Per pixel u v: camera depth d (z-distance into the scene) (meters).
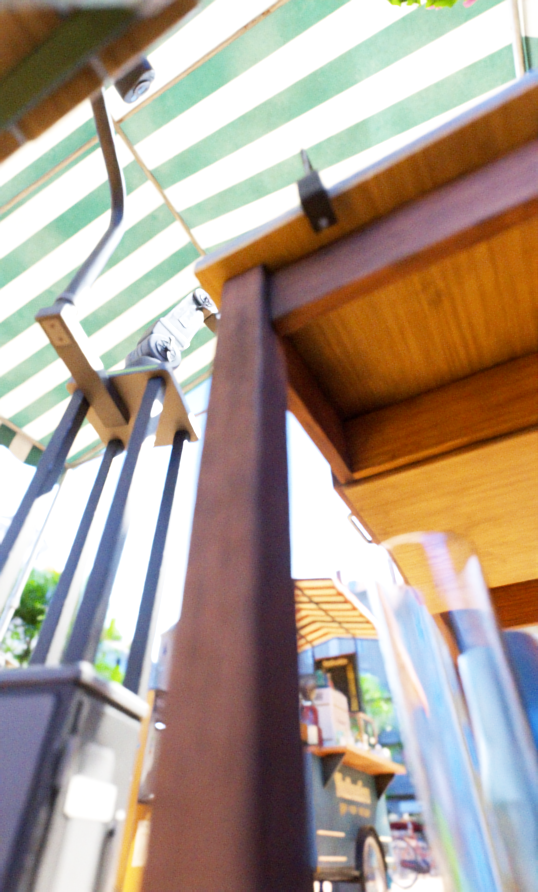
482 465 0.619
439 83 1.627
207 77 1.829
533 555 0.800
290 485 0.346
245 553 0.259
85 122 2.051
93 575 0.478
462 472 0.630
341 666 4.905
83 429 2.938
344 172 1.949
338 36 1.604
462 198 0.436
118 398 0.749
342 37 1.603
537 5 1.342
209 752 0.196
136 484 0.576
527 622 1.066
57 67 0.339
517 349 0.636
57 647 0.578
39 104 0.376
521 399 0.594
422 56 1.582
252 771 0.185
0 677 0.412
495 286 0.566
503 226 0.399
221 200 2.230
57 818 0.346
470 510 0.698
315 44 1.641
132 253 2.409
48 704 0.388
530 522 0.723
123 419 0.760
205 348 2.858
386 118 1.752
